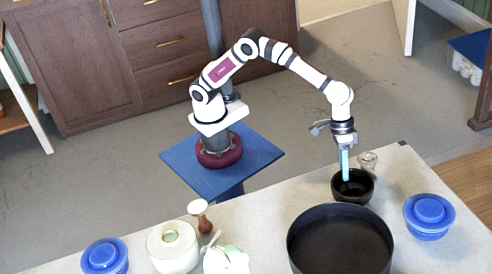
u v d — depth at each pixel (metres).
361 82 3.109
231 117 1.704
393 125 2.770
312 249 1.334
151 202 2.602
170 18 2.834
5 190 2.843
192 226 1.358
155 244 1.331
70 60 2.808
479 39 2.955
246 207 1.485
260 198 1.504
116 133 3.089
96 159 2.930
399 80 3.067
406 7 3.089
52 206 2.689
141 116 3.184
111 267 1.294
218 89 1.647
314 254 1.321
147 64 2.962
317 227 1.386
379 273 1.187
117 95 3.033
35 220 2.629
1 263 2.443
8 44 3.102
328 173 1.539
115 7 2.699
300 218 1.362
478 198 2.311
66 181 2.824
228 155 1.759
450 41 2.983
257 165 1.766
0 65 2.617
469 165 2.469
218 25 1.582
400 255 1.285
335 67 3.272
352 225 1.374
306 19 3.806
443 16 3.535
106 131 3.120
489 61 2.380
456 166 2.477
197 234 1.436
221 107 1.683
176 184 2.674
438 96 2.898
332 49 3.439
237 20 2.981
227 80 1.714
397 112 2.846
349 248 1.319
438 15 3.567
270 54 1.370
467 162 2.486
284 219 1.430
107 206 2.628
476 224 1.322
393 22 3.586
